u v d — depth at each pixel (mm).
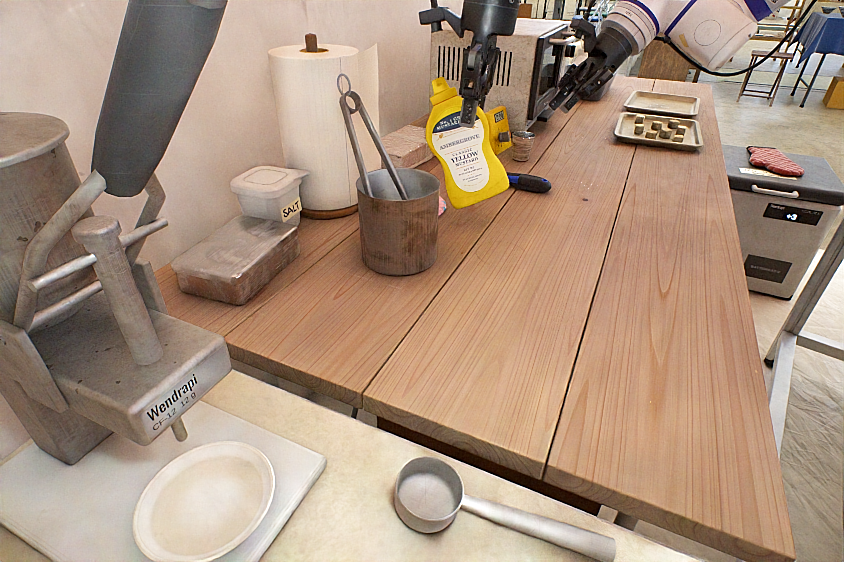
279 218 703
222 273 561
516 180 883
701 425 443
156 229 255
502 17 621
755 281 1813
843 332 1651
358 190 602
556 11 7484
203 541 333
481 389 476
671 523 379
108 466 386
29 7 532
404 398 465
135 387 254
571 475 401
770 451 420
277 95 700
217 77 787
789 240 1694
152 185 220
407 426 465
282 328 550
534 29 1080
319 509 371
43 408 351
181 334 290
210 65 769
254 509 353
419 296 605
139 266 294
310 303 590
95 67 614
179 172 768
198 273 570
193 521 345
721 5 871
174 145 746
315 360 507
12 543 346
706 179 945
